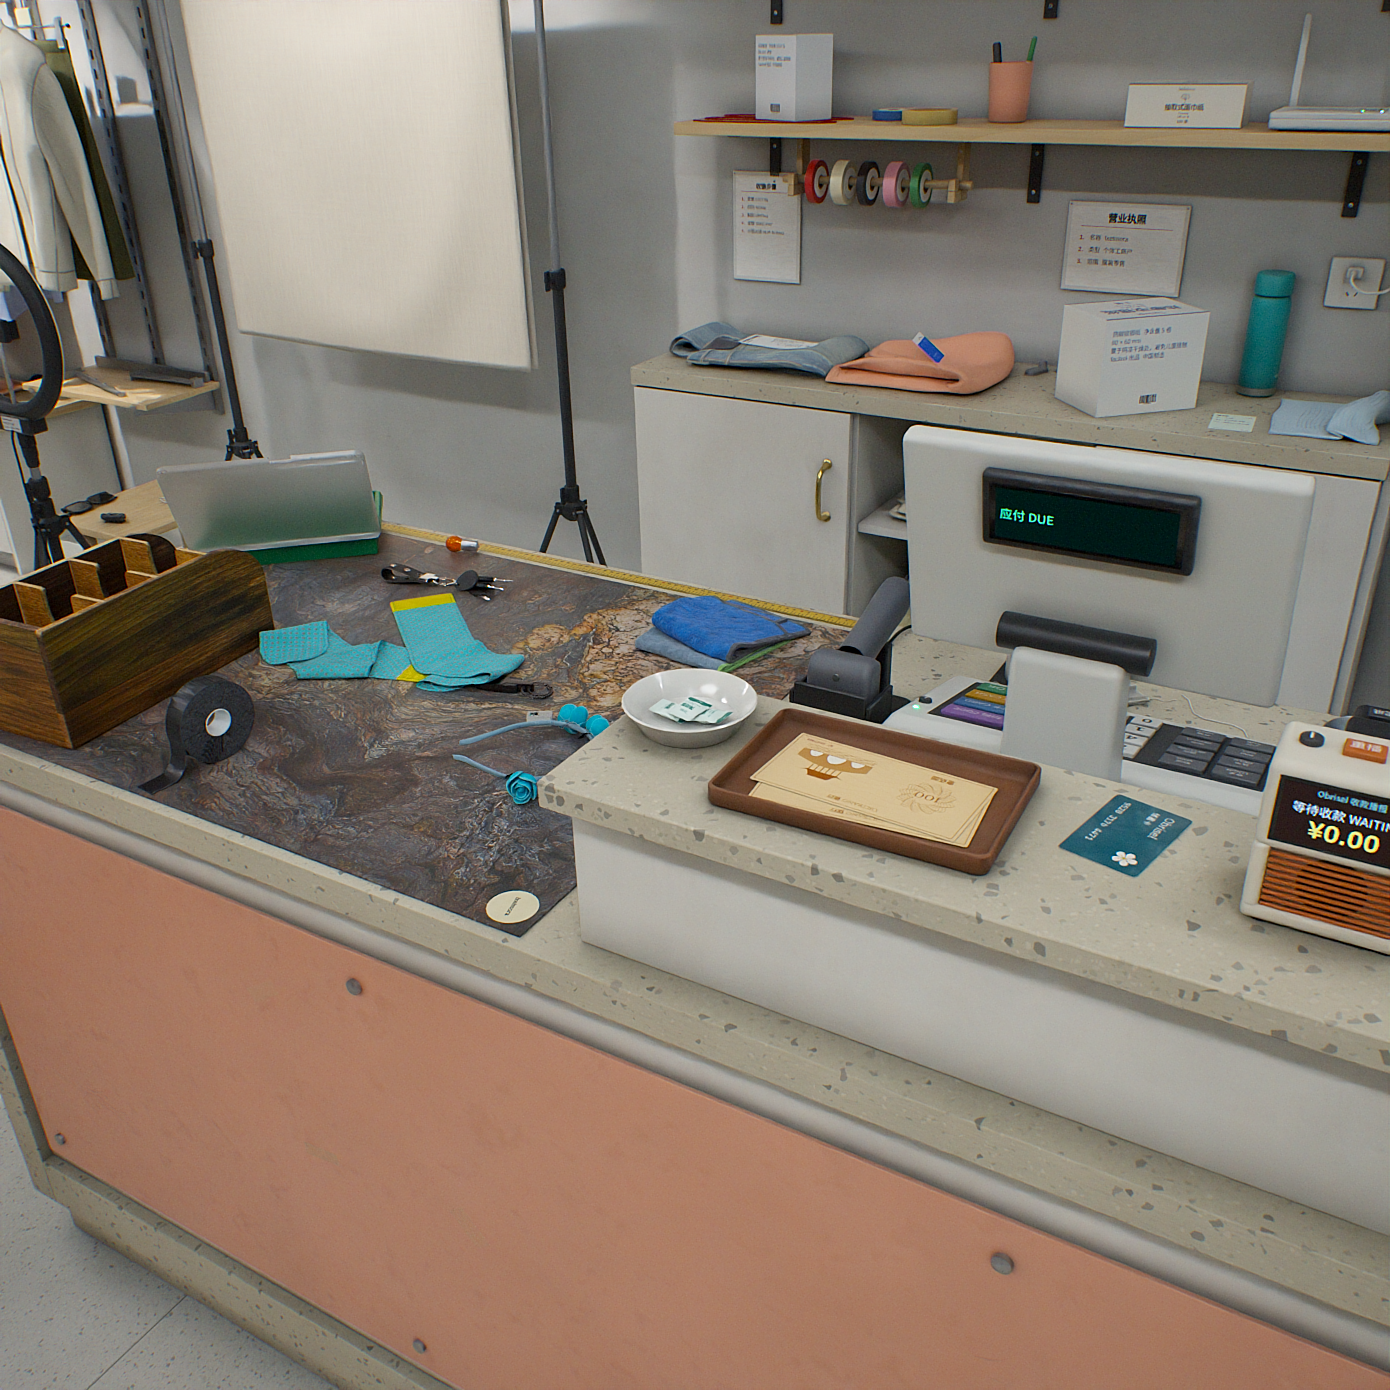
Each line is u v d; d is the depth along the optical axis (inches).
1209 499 36.63
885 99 103.41
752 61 107.55
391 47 110.29
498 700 55.81
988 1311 38.42
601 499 134.33
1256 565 37.18
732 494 108.19
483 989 45.30
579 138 118.53
